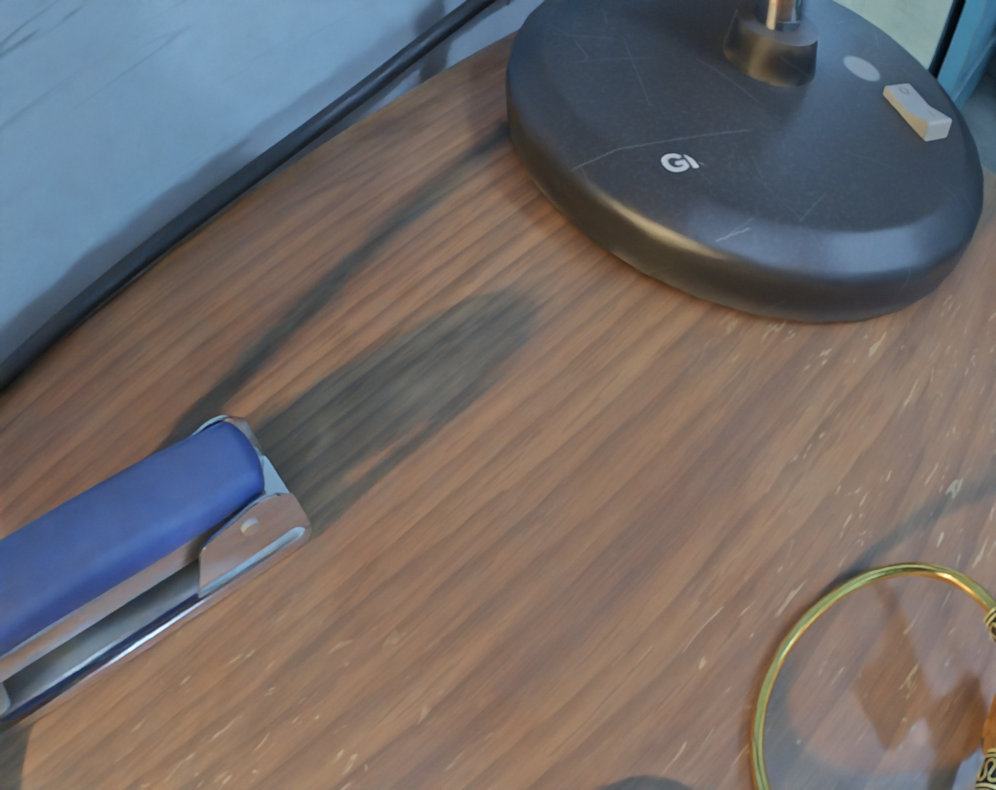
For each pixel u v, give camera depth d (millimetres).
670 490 153
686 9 202
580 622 140
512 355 171
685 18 198
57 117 159
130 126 179
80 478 158
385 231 191
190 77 184
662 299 177
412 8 227
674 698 131
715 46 189
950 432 156
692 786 122
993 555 139
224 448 130
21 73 143
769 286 161
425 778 125
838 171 165
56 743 126
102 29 153
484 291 180
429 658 137
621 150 170
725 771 122
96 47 155
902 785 116
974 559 139
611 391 165
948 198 163
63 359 176
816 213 159
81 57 153
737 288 166
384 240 190
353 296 181
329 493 155
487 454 159
